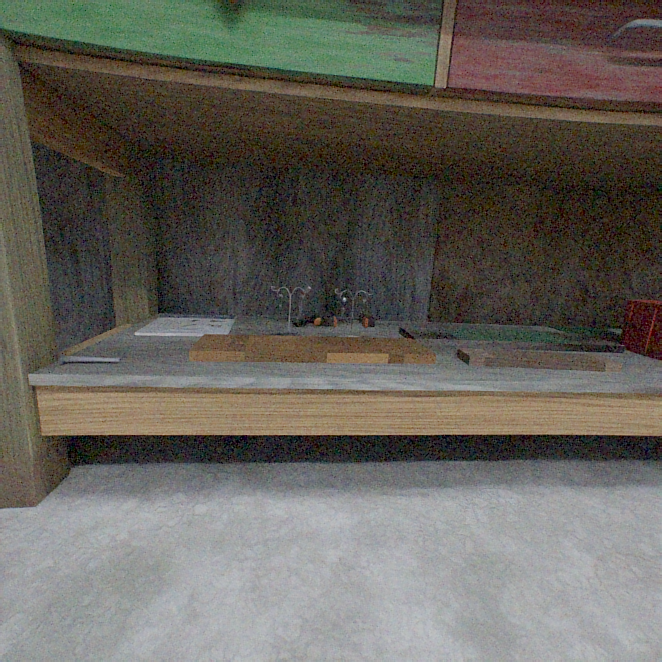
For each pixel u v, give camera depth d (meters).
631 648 0.426
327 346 0.734
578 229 1.274
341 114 0.636
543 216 1.251
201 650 0.392
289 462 0.745
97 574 0.475
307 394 0.619
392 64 0.547
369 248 1.216
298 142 0.811
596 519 0.628
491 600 0.466
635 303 0.907
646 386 0.665
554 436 0.920
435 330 0.960
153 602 0.441
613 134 0.678
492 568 0.514
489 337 0.906
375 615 0.437
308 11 0.522
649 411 0.695
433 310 1.284
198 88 0.566
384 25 0.535
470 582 0.489
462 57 0.554
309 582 0.476
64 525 0.552
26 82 0.585
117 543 0.523
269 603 0.445
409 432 0.654
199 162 1.109
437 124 0.659
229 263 1.181
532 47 0.562
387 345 0.768
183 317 1.023
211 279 1.186
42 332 0.586
